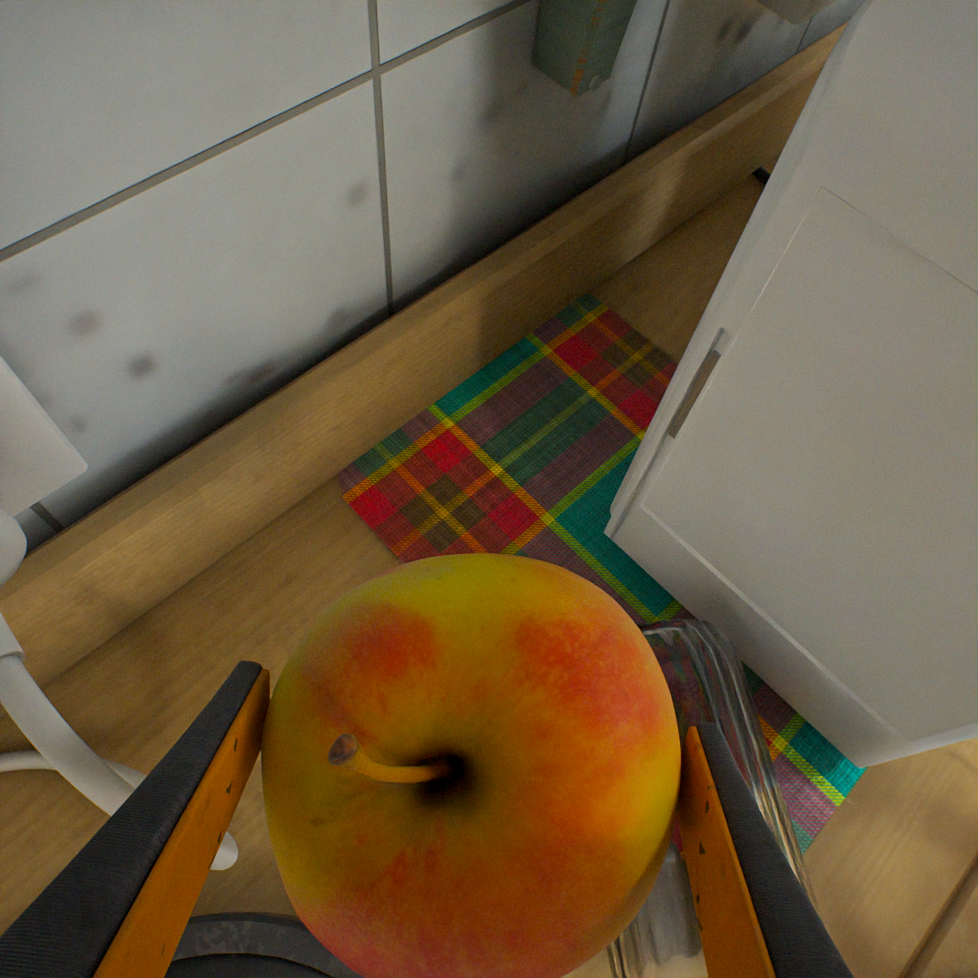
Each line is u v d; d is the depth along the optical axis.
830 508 0.204
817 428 0.190
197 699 0.284
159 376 0.248
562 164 0.336
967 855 0.285
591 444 0.349
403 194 0.273
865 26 0.128
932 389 0.160
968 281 0.139
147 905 0.073
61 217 0.186
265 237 0.239
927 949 0.271
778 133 0.427
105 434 0.249
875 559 0.204
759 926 0.080
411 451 0.339
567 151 0.332
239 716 0.098
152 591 0.286
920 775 0.297
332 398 0.283
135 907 0.072
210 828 0.090
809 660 0.255
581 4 0.241
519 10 0.250
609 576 0.320
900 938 0.270
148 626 0.295
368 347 0.291
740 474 0.223
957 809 0.292
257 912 0.244
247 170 0.216
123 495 0.254
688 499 0.251
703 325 0.205
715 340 0.199
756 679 0.306
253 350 0.273
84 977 0.065
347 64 0.216
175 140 0.194
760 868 0.086
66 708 0.279
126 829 0.078
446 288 0.307
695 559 0.269
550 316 0.376
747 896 0.083
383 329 0.295
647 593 0.319
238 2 0.181
